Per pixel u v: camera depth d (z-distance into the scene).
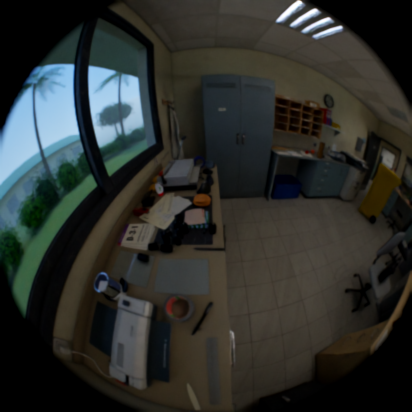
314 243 1.387
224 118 1.485
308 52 0.571
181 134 2.014
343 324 0.393
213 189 0.941
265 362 0.424
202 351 0.216
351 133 1.605
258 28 0.439
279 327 0.698
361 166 1.390
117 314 0.238
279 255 1.354
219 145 1.722
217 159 1.853
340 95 1.132
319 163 1.672
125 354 0.122
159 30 0.431
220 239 0.593
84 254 0.353
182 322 0.303
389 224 1.024
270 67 1.200
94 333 0.152
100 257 0.433
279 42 0.620
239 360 0.494
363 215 1.559
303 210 1.937
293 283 1.039
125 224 0.684
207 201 0.775
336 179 1.833
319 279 0.977
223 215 1.982
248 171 1.969
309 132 1.628
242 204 2.169
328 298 0.751
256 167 1.923
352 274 0.820
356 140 1.666
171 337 0.252
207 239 0.594
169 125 1.570
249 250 1.465
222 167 1.932
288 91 1.438
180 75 1.361
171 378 0.110
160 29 0.417
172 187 0.930
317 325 0.563
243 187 2.151
